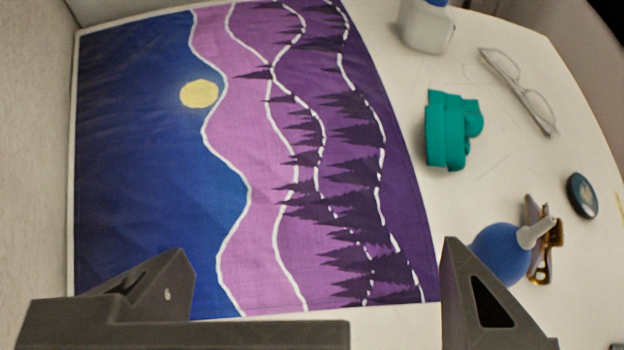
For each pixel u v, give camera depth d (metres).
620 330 0.248
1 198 0.308
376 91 0.351
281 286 0.356
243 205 0.372
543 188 0.293
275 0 0.390
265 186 0.369
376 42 0.356
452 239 0.107
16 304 0.324
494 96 0.314
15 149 0.329
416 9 0.281
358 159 0.350
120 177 0.406
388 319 0.331
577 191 0.264
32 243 0.355
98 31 0.444
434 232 0.326
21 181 0.339
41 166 0.376
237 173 0.377
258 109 0.379
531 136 0.298
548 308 0.286
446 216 0.324
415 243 0.330
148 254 0.389
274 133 0.373
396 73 0.347
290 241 0.359
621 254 0.251
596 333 0.262
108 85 0.426
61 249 0.411
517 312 0.087
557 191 0.287
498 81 0.312
